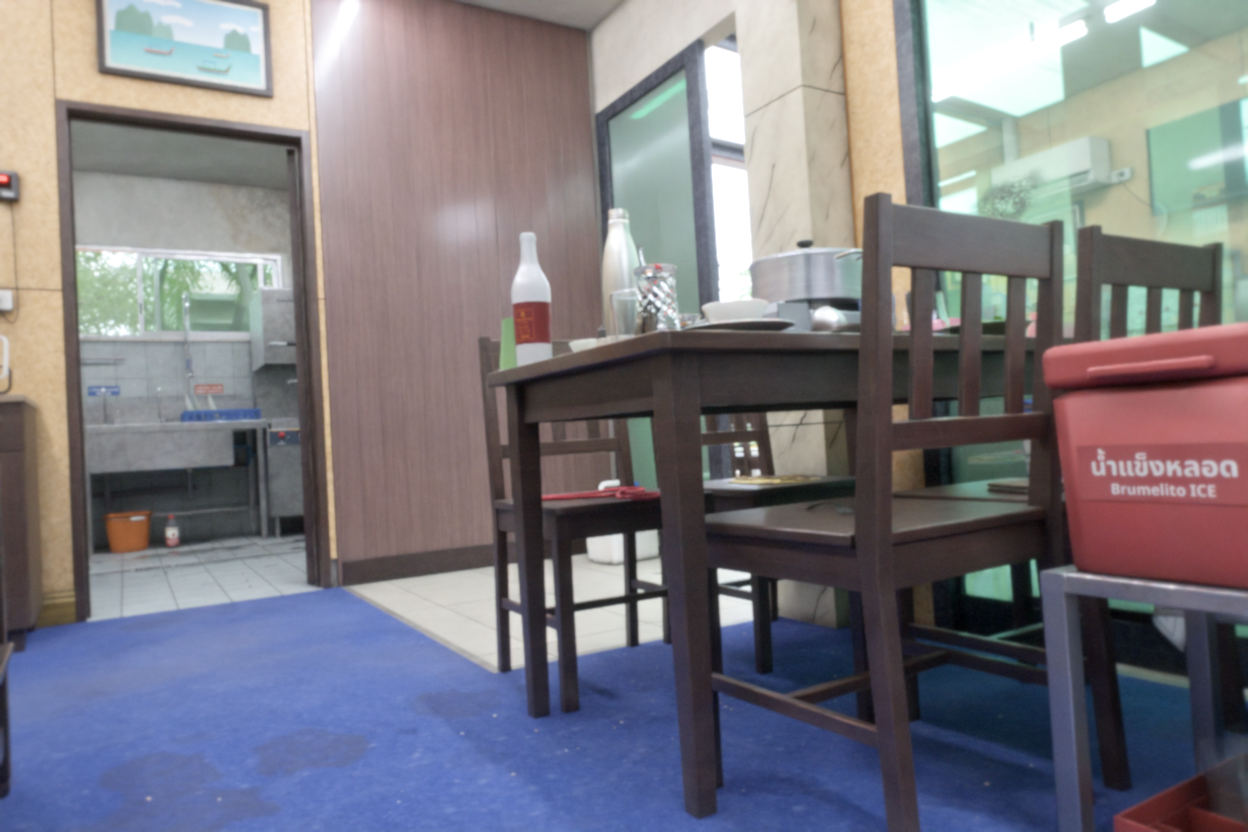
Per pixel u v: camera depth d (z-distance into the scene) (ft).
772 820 4.183
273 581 13.290
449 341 13.363
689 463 4.292
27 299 10.581
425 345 13.162
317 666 7.757
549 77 14.530
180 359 21.392
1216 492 3.151
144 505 20.820
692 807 4.273
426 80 13.398
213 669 7.870
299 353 12.684
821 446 8.120
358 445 12.560
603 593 10.610
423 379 13.117
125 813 4.720
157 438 19.008
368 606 10.627
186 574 14.728
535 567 5.972
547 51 14.536
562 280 14.450
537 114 14.372
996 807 4.183
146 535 19.263
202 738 5.924
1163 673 6.145
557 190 14.493
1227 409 3.104
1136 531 3.416
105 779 5.253
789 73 8.315
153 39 11.425
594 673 6.992
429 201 13.318
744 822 4.179
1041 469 4.223
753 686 4.293
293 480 20.409
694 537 4.290
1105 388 3.518
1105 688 4.319
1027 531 4.145
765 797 4.449
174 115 11.524
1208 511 3.183
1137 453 3.387
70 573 10.659
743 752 5.088
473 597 10.859
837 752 5.003
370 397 12.687
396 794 4.765
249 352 22.226
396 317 12.951
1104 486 3.511
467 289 13.565
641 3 13.587
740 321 4.468
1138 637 6.300
